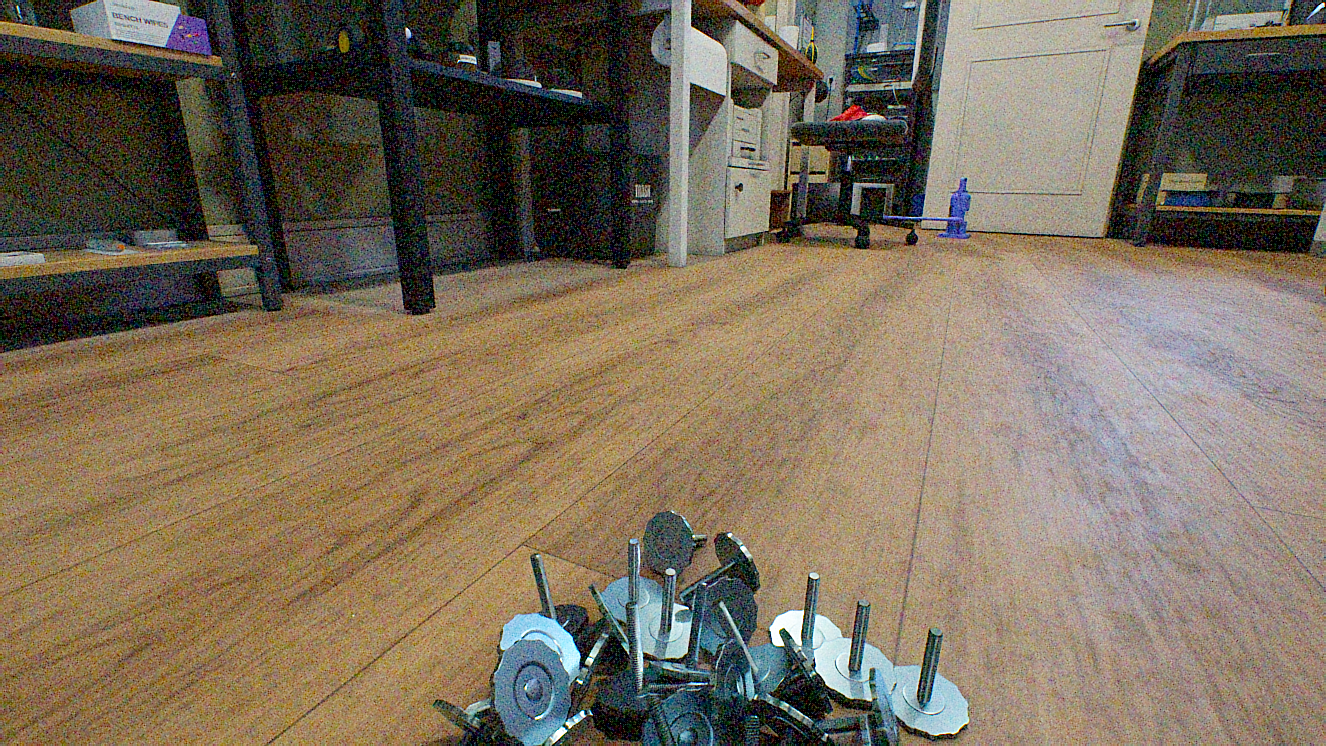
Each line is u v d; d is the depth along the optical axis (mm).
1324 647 281
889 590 325
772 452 496
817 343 849
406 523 386
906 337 889
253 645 280
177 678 260
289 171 1252
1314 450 505
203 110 1092
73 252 884
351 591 320
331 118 1317
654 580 328
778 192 3072
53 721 236
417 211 965
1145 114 2840
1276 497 425
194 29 856
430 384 658
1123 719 244
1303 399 634
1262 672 267
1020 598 319
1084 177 2892
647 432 534
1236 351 830
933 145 3251
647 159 1798
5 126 861
